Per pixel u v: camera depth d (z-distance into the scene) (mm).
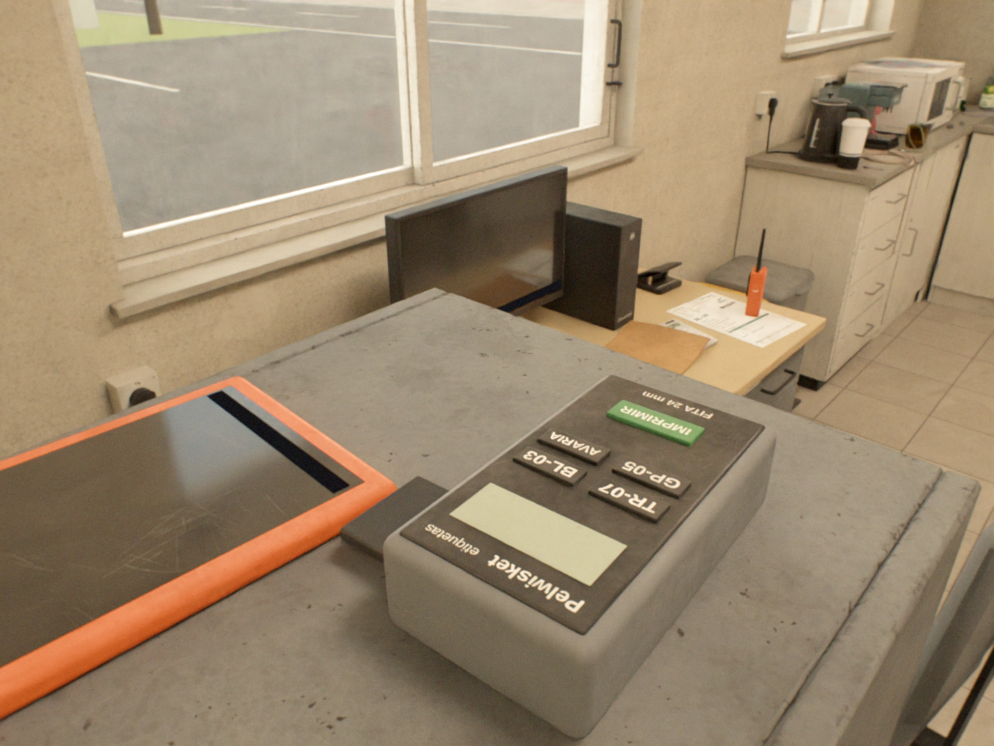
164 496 427
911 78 3274
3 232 1182
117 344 1372
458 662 337
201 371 1516
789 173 2967
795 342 1951
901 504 445
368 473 446
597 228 1927
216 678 339
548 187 1783
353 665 345
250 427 488
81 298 1300
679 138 2614
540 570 319
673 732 315
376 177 1827
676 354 1875
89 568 376
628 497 358
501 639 310
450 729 316
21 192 1183
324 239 1642
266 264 1516
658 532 340
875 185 2764
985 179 3670
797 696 332
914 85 3276
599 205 2379
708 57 2591
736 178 3041
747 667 343
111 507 418
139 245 1454
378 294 1804
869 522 431
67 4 1243
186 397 523
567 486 370
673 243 2817
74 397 1343
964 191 3746
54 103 1179
